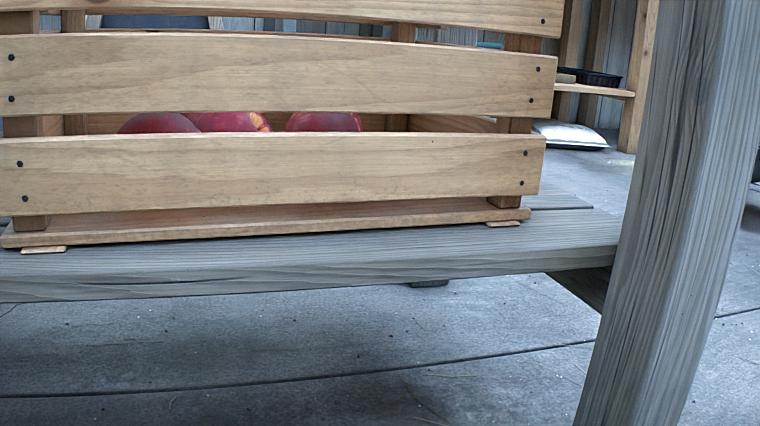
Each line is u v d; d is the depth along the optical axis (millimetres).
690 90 346
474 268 399
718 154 345
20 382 538
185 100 339
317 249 382
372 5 361
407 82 386
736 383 626
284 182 379
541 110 432
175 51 328
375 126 679
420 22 377
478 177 431
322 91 368
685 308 382
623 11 2572
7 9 285
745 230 1256
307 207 429
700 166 345
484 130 514
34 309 686
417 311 779
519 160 439
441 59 390
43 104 309
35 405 507
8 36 290
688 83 347
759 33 326
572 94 2629
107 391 550
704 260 373
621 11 2568
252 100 354
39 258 330
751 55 329
